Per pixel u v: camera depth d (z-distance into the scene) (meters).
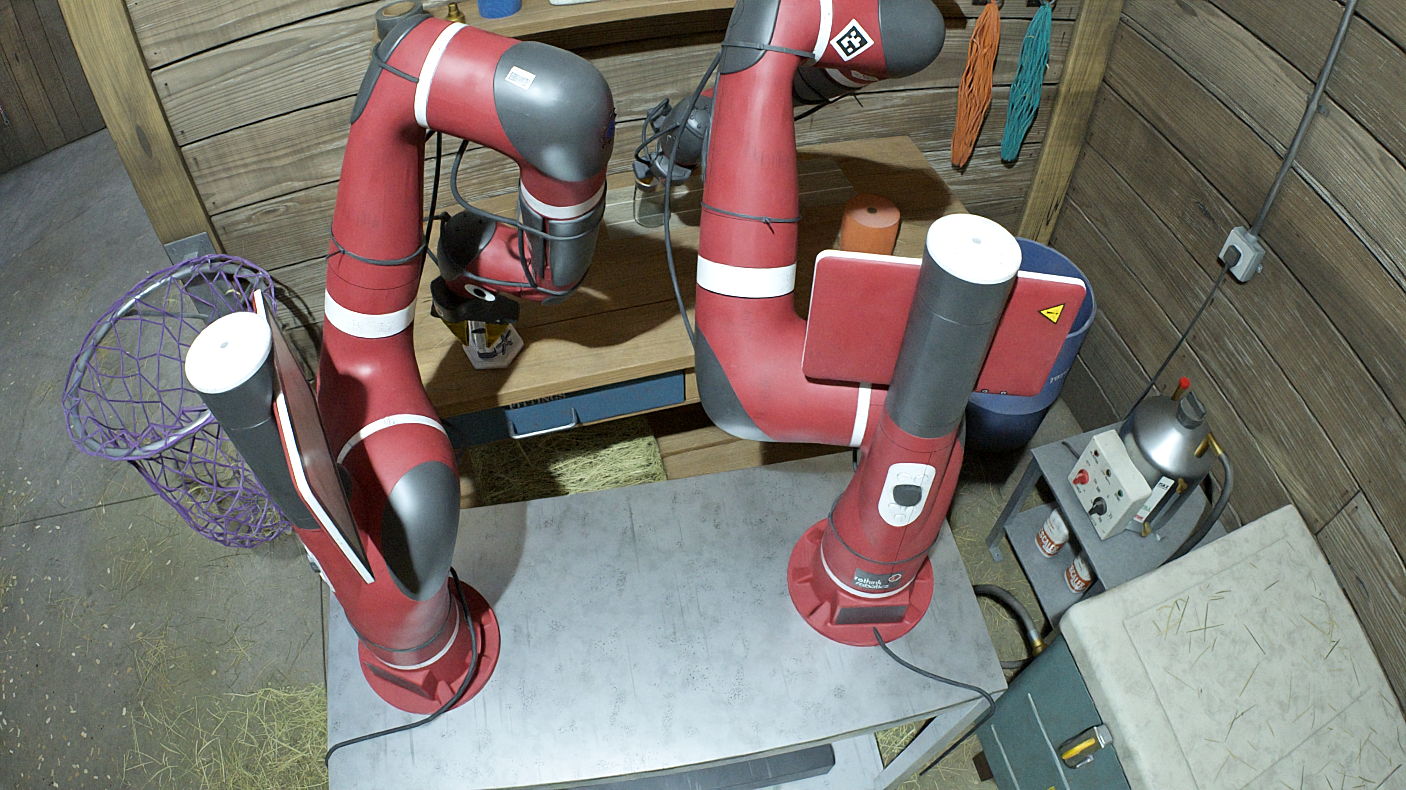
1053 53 1.779
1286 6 1.168
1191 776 0.956
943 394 0.708
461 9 1.318
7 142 3.541
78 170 3.549
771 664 1.006
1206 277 1.662
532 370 1.383
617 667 1.003
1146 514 1.564
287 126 1.418
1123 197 1.914
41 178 3.553
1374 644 1.200
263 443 0.584
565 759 0.918
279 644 1.884
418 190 0.744
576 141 0.653
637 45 1.529
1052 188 2.131
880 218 1.503
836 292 0.702
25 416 2.364
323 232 1.641
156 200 1.397
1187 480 1.449
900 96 1.790
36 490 2.146
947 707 0.963
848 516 0.927
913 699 0.968
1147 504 1.542
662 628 1.040
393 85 0.628
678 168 1.225
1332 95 1.130
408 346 0.857
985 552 2.095
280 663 1.848
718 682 0.990
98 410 2.392
